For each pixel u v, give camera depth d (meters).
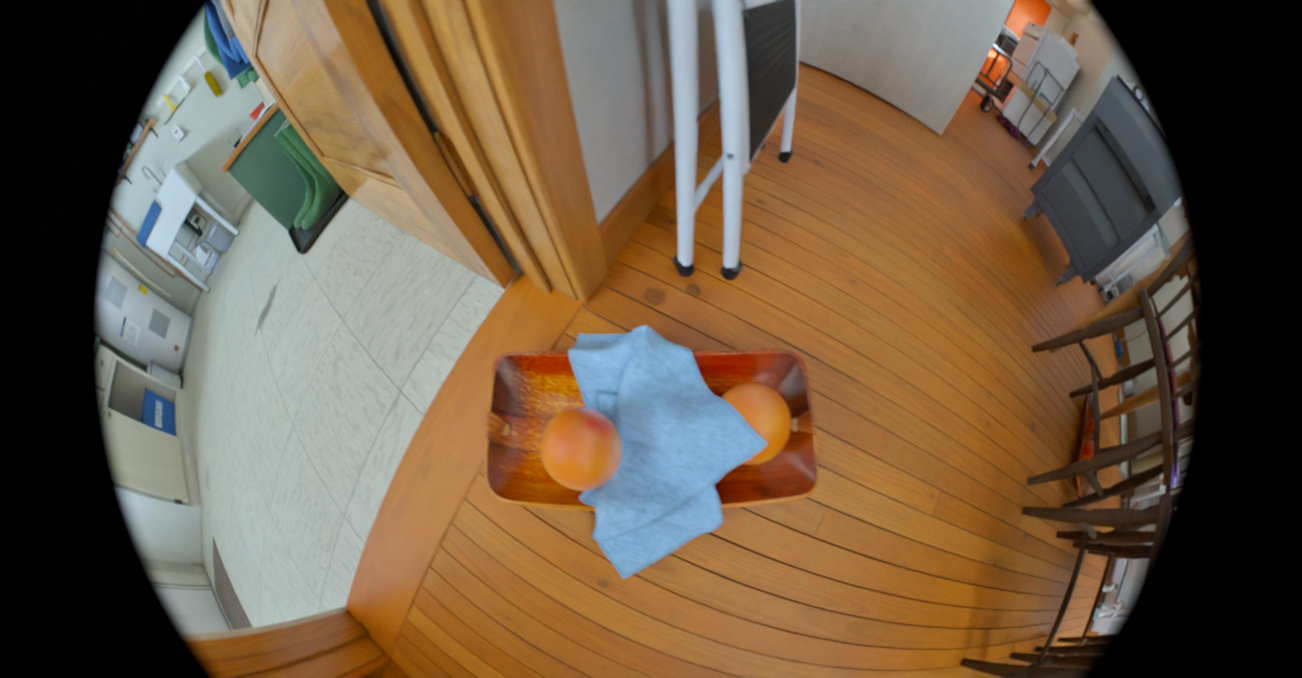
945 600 0.273
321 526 0.335
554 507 0.350
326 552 0.314
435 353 0.474
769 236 0.550
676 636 0.314
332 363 0.467
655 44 0.301
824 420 0.426
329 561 0.308
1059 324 0.476
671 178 0.576
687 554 0.364
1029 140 1.166
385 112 0.177
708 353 0.421
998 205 0.670
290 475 0.364
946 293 0.509
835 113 0.762
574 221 0.354
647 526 0.340
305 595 0.252
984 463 0.367
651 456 0.383
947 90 0.612
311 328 0.501
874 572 0.327
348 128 0.245
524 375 0.434
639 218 0.535
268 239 0.687
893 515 0.360
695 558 0.361
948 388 0.431
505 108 0.191
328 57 0.107
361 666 0.173
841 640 0.285
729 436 0.330
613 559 0.361
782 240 0.547
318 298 0.533
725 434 0.332
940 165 0.710
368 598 0.292
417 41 0.124
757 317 0.489
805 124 0.715
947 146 0.784
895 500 0.372
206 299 0.633
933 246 0.558
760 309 0.494
